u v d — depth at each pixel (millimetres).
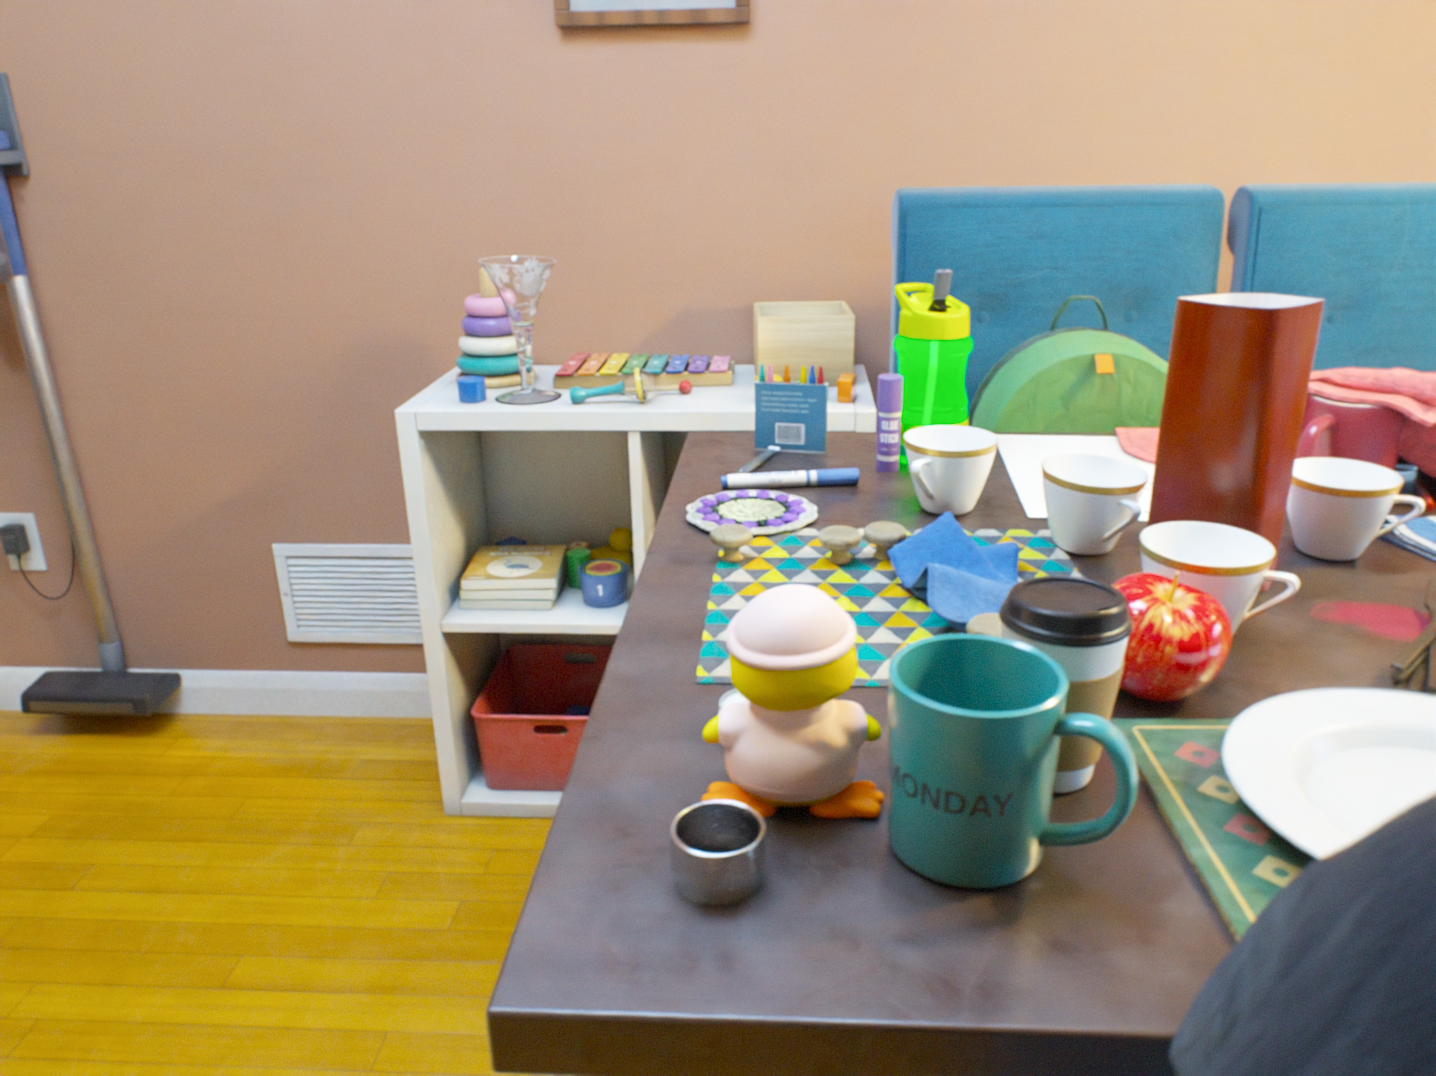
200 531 2064
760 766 553
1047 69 1702
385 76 1762
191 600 2117
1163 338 1503
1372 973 154
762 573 874
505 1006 449
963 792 491
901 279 1516
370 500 2022
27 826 1843
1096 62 1694
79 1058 1380
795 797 555
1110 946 477
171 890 1682
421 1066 1360
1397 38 1659
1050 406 1317
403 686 2145
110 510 2060
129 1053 1386
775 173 1779
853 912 500
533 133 1780
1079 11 1671
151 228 1870
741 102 1745
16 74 1795
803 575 869
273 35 1751
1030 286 1489
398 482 2006
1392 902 158
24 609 2146
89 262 1897
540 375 1819
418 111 1778
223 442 1999
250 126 1802
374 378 1940
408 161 1806
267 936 1584
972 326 1517
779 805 571
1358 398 966
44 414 1944
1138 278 1482
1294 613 792
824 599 546
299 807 1884
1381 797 562
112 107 1804
